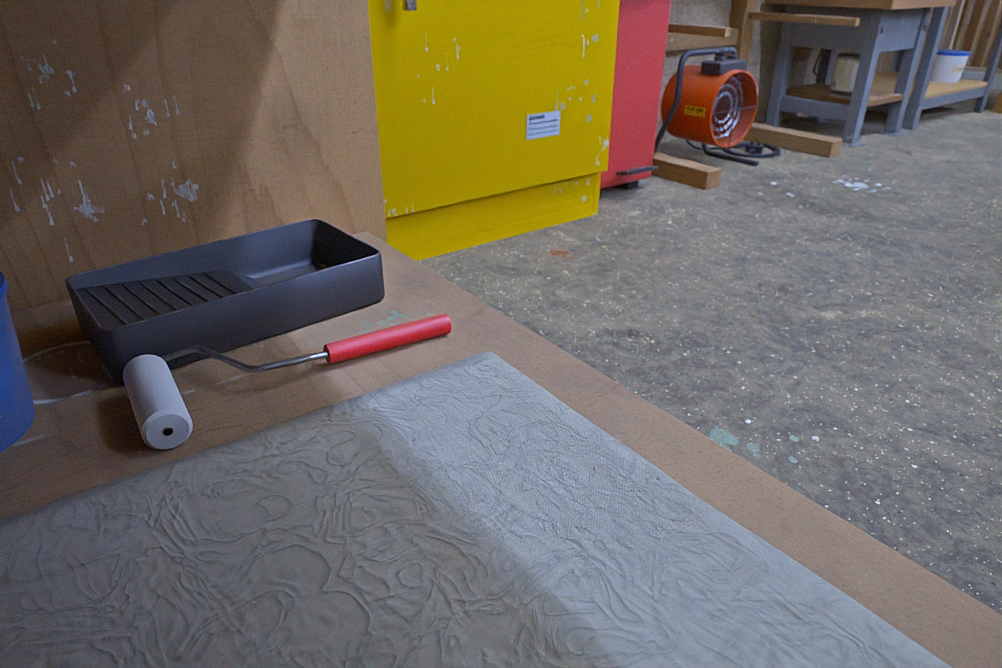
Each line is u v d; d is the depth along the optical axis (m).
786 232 1.559
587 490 0.457
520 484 0.463
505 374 0.590
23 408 0.524
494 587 0.389
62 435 0.526
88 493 0.455
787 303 1.232
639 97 1.709
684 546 0.413
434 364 0.618
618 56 1.617
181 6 0.703
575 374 0.602
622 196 1.804
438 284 0.772
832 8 2.230
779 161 2.121
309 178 0.855
